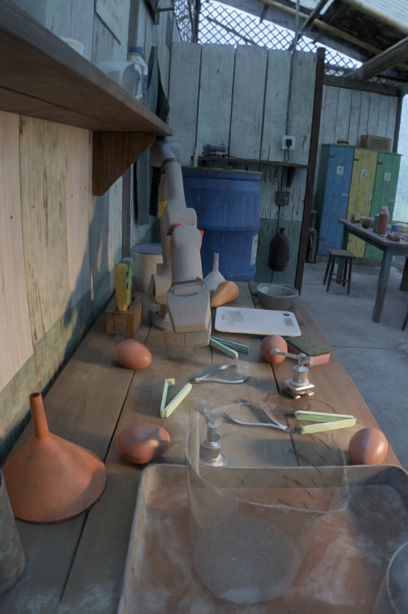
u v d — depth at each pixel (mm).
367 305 3928
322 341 1013
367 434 559
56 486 457
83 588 365
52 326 772
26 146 581
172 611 349
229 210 1927
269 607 358
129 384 769
